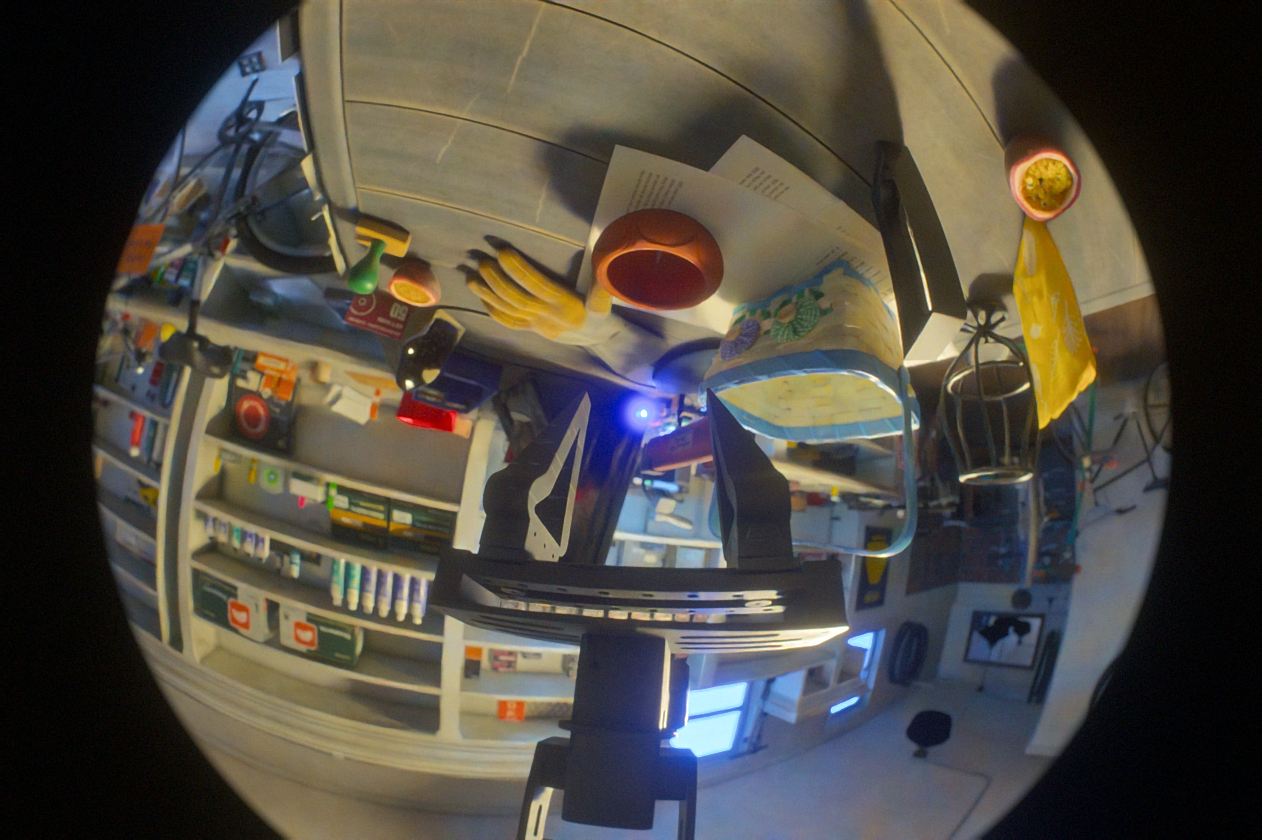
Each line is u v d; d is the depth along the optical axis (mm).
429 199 269
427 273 357
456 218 295
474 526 1373
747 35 121
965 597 3470
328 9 75
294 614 1000
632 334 445
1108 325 907
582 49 142
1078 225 124
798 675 2002
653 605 141
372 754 924
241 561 1078
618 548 1884
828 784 1703
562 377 689
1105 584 1074
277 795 669
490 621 129
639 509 1971
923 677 3237
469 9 108
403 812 1060
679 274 318
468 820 1187
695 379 570
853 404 356
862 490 1975
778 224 260
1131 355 937
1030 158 92
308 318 1325
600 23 125
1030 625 2487
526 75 159
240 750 749
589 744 95
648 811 79
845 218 234
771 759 2110
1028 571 998
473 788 1322
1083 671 961
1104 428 1349
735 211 257
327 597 1193
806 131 175
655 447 631
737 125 183
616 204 270
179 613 757
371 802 1024
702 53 138
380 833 830
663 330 467
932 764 1572
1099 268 140
